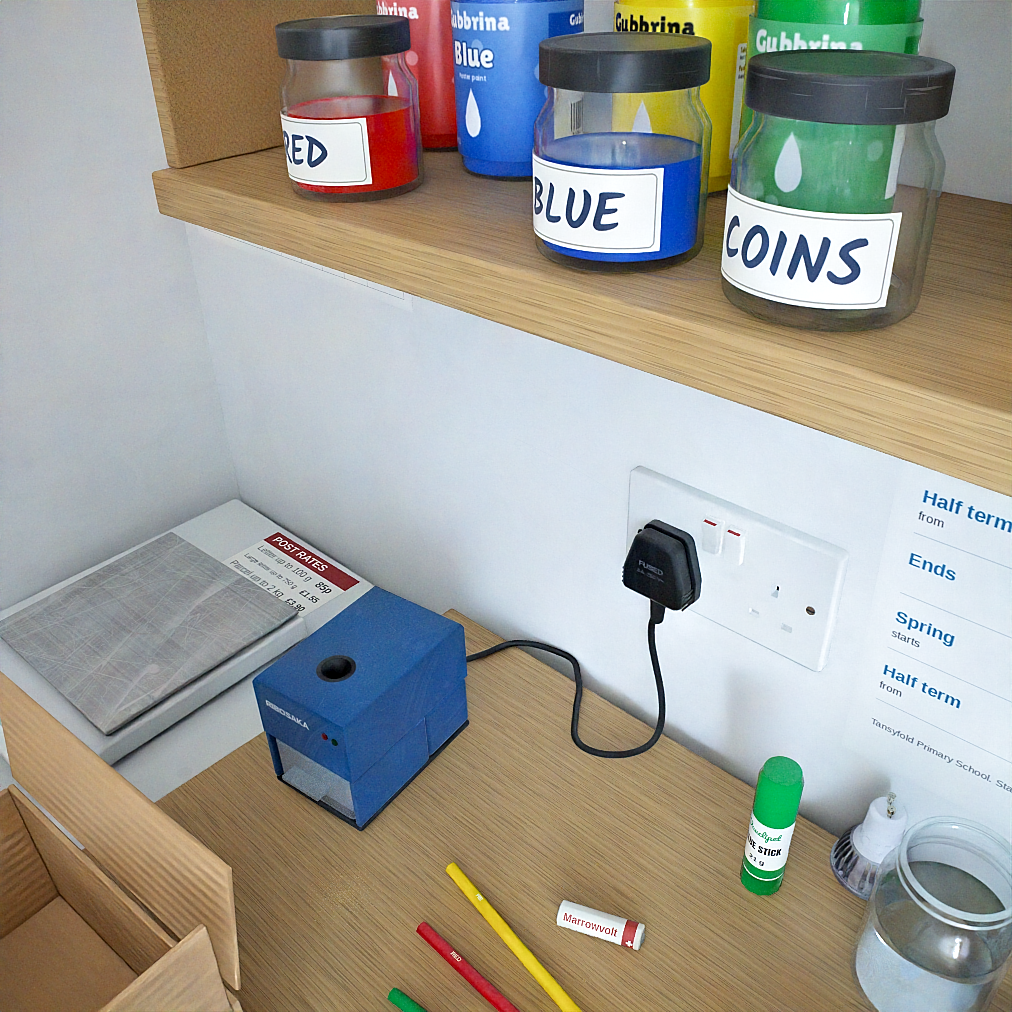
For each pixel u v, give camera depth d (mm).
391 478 808
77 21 741
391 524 840
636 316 294
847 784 587
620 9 368
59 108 757
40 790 484
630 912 546
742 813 603
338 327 769
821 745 589
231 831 602
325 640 609
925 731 528
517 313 330
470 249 344
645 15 357
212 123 474
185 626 775
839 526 513
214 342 932
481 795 623
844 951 519
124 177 818
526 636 766
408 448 772
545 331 324
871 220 249
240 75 475
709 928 535
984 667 484
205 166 475
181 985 357
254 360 890
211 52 460
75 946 527
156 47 439
